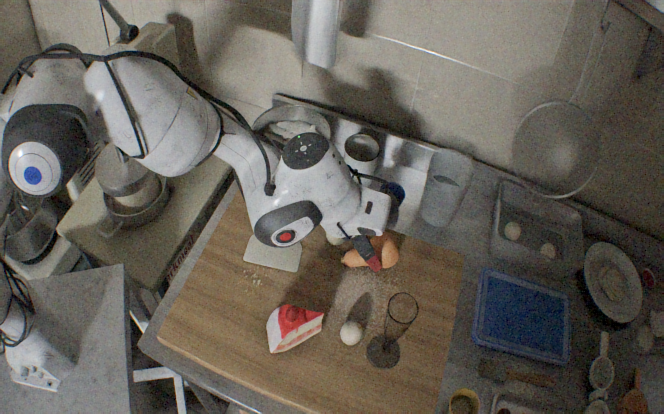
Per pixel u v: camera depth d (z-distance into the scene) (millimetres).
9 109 381
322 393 712
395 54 942
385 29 908
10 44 1250
